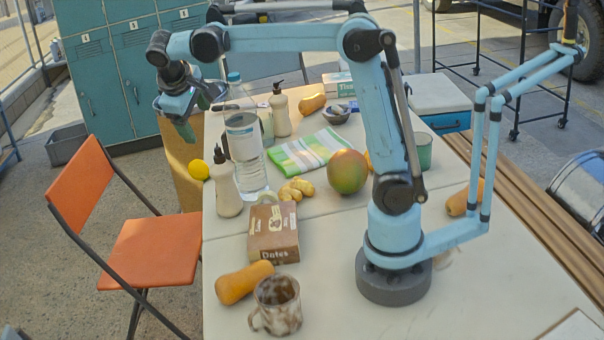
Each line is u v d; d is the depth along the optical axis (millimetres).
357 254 882
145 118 3214
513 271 839
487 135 2905
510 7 6332
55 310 1951
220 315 848
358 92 684
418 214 767
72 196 1302
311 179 1234
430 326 762
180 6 2900
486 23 5518
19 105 4730
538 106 3210
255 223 1011
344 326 792
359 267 849
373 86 664
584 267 1187
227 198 1099
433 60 3693
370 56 622
